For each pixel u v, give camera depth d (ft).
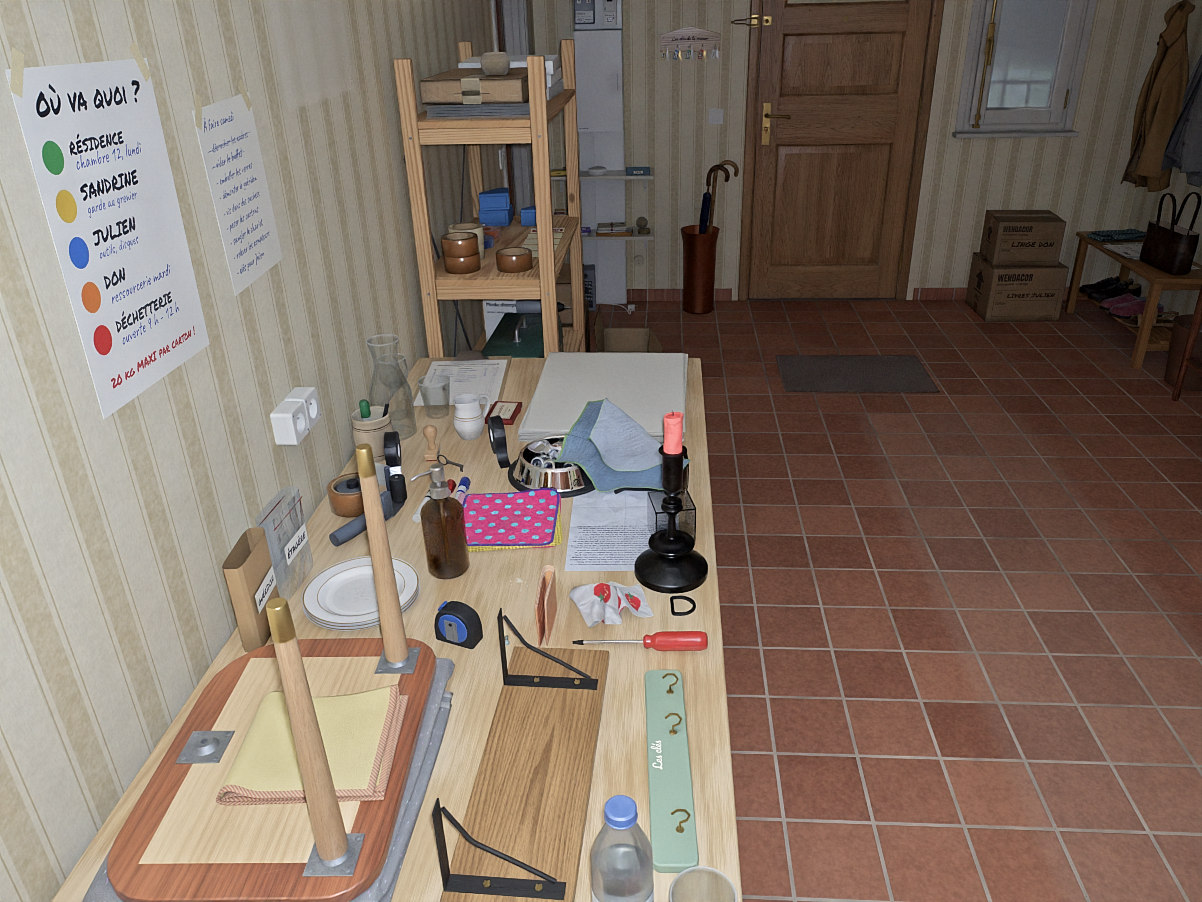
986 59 15.533
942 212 16.816
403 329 8.197
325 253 6.327
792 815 6.785
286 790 3.590
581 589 4.953
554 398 7.296
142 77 4.113
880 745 7.385
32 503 3.428
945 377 14.146
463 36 10.475
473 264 8.452
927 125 16.116
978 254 16.769
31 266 3.413
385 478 6.135
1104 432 12.322
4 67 3.268
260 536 4.848
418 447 6.790
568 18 15.740
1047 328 15.998
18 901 3.370
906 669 8.189
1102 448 11.909
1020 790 6.943
